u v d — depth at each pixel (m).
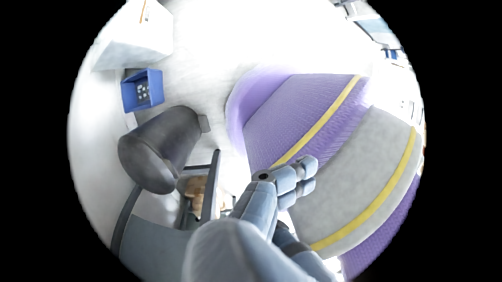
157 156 0.195
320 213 0.085
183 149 0.319
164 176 0.209
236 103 0.345
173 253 0.136
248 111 0.353
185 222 0.628
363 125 0.089
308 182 0.068
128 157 0.158
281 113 0.220
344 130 0.096
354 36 0.275
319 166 0.119
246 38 0.360
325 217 0.076
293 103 0.203
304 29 0.330
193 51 0.358
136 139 0.165
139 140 0.169
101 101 0.155
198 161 0.651
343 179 0.086
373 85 0.069
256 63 0.426
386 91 0.310
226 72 0.433
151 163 0.184
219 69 0.422
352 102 0.089
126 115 0.362
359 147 0.085
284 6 0.253
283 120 0.199
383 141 0.054
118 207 0.171
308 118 0.146
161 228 0.210
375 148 0.063
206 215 0.264
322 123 0.117
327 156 0.112
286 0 0.223
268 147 0.189
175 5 0.170
